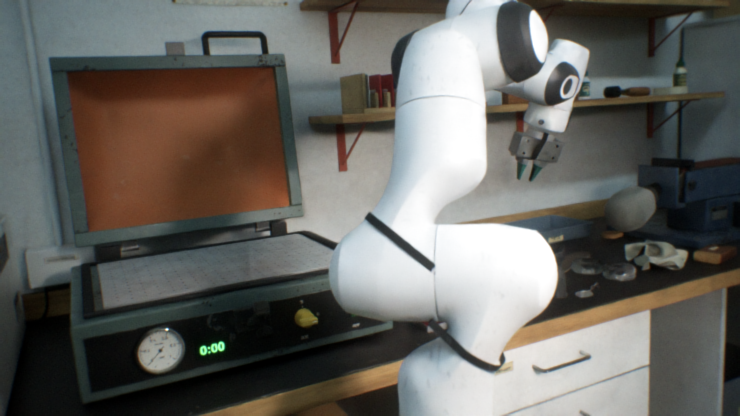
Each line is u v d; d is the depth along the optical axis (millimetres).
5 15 1295
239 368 1033
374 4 1561
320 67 1633
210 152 1446
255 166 1498
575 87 1167
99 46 1384
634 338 1324
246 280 1046
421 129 674
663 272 1438
